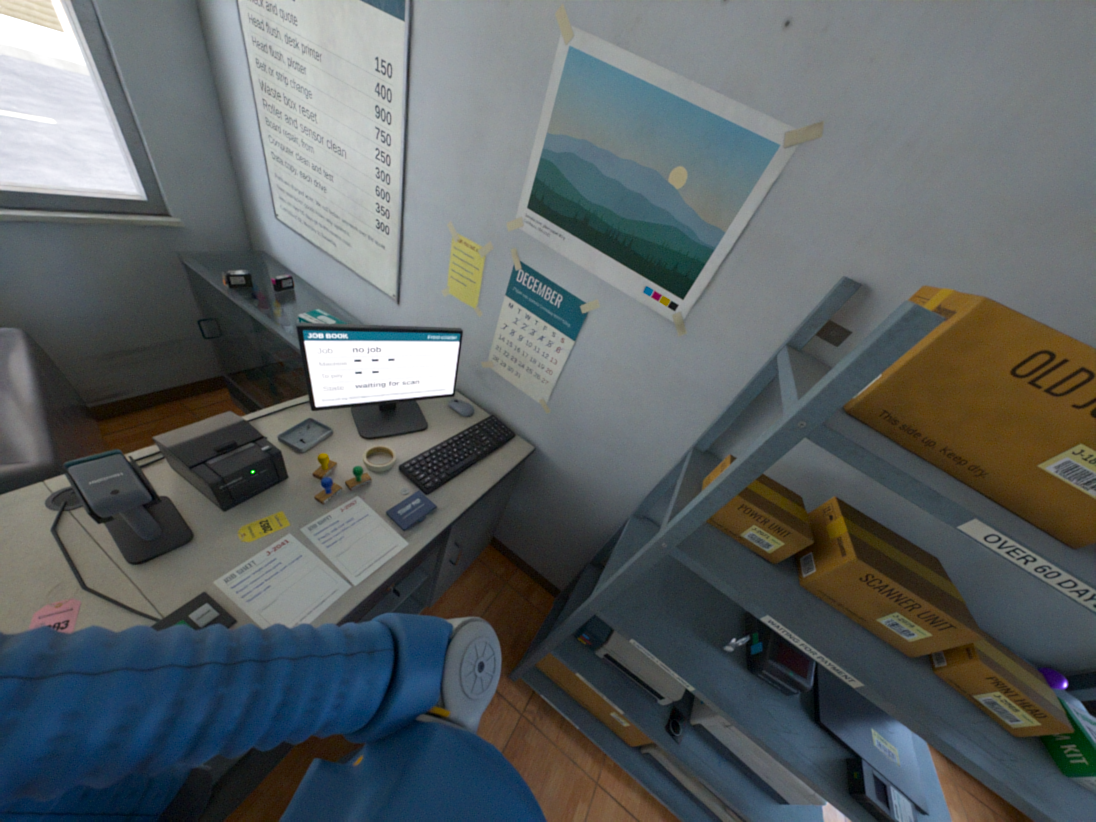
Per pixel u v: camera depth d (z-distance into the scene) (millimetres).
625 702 1137
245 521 780
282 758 1050
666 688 1104
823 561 711
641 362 1000
